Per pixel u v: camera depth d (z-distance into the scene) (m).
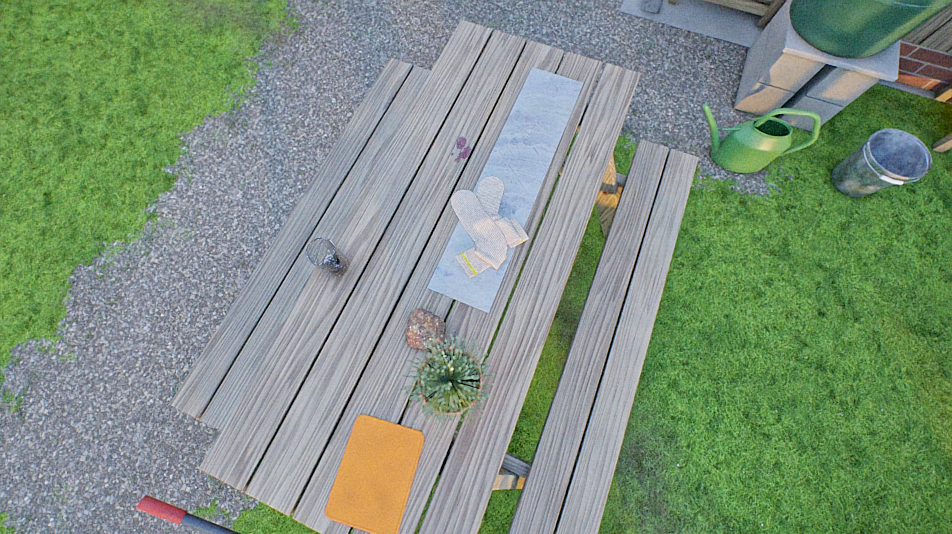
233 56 2.395
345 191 1.553
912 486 1.575
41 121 2.247
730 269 1.893
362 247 1.147
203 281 1.908
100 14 2.531
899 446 1.624
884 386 1.704
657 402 1.694
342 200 1.539
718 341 1.778
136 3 2.560
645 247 1.456
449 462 0.952
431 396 0.903
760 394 1.700
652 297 1.391
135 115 2.253
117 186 2.095
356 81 2.316
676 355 1.760
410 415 0.990
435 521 0.911
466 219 1.163
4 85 2.341
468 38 1.418
